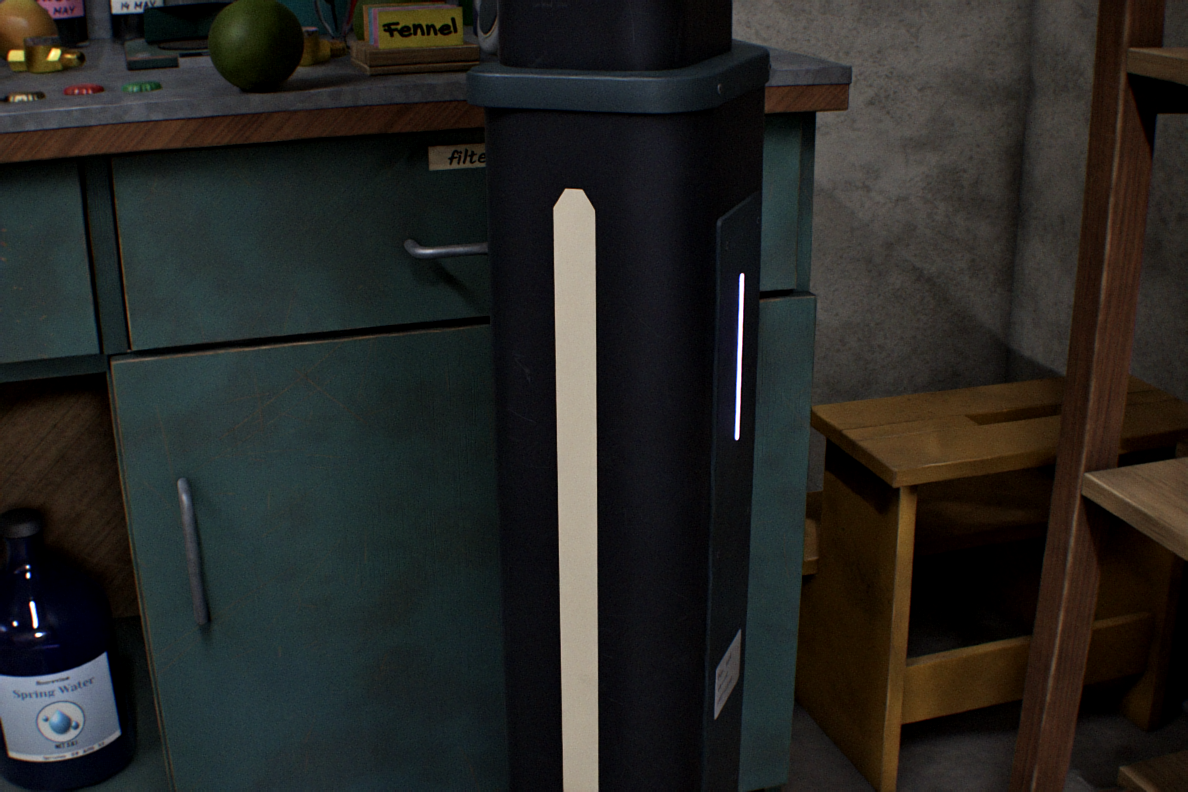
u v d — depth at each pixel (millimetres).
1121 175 1163
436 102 1110
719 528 683
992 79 1918
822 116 1864
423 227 1164
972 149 1946
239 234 1122
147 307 1120
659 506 643
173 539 1192
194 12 1363
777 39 1809
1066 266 1910
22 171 1055
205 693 1249
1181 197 1667
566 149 594
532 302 624
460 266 1185
